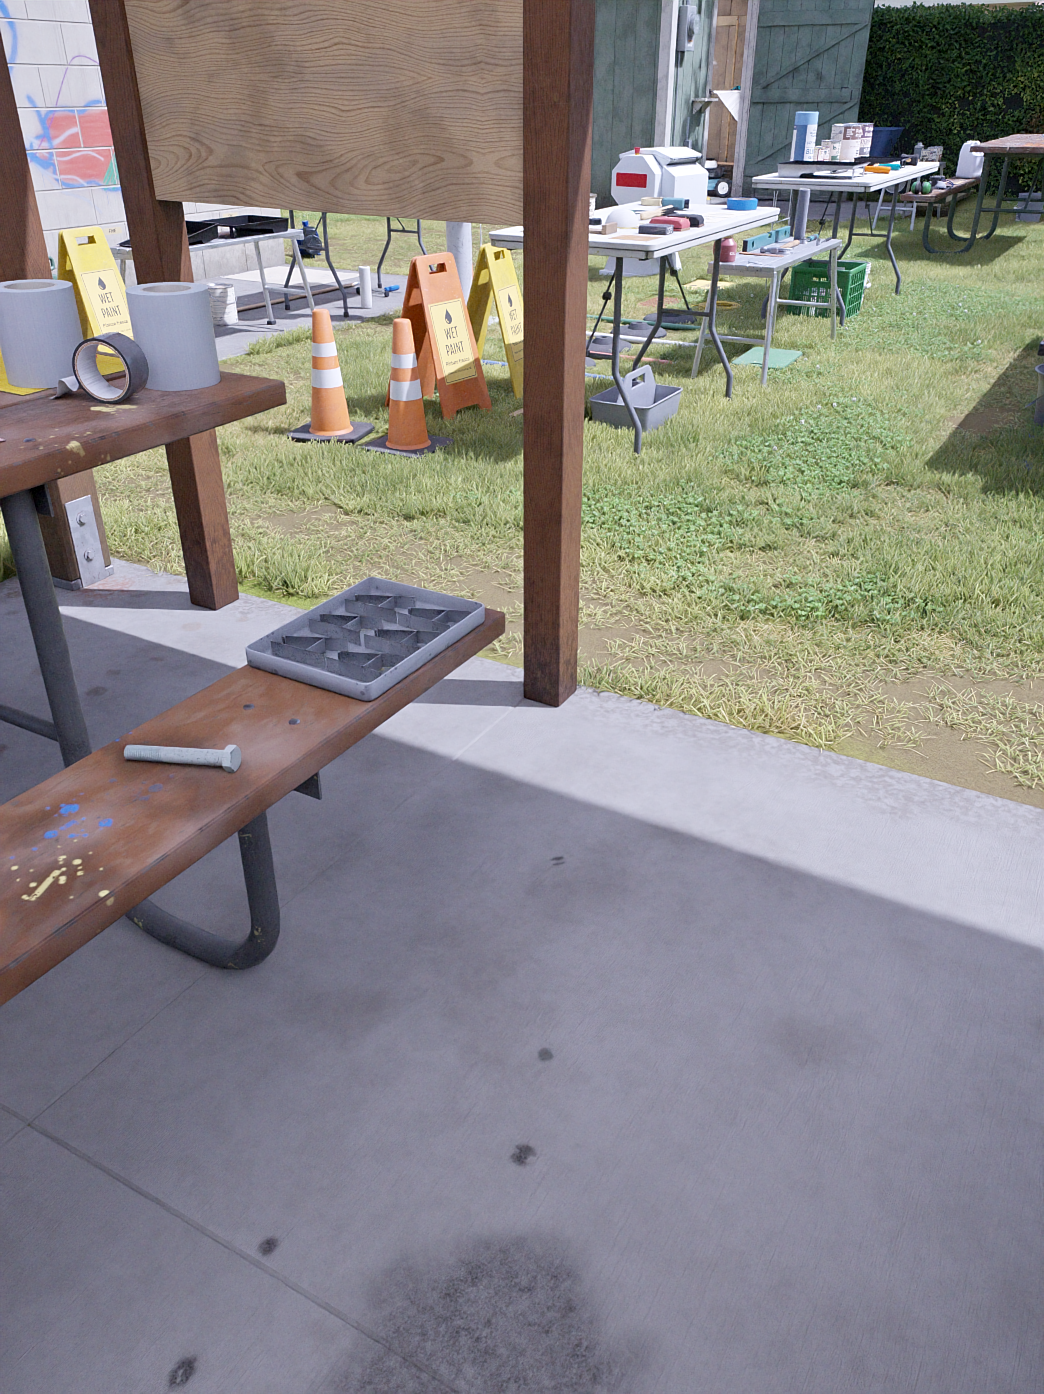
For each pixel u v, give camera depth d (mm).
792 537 3179
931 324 5927
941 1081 1478
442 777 2118
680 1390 1133
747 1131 1406
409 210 2039
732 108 11952
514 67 1830
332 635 1626
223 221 5546
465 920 1756
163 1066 1500
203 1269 1247
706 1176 1349
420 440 3975
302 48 2010
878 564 2992
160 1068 1497
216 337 5738
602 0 9979
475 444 3973
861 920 1758
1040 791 2092
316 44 1993
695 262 8021
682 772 2133
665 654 2591
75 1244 1275
